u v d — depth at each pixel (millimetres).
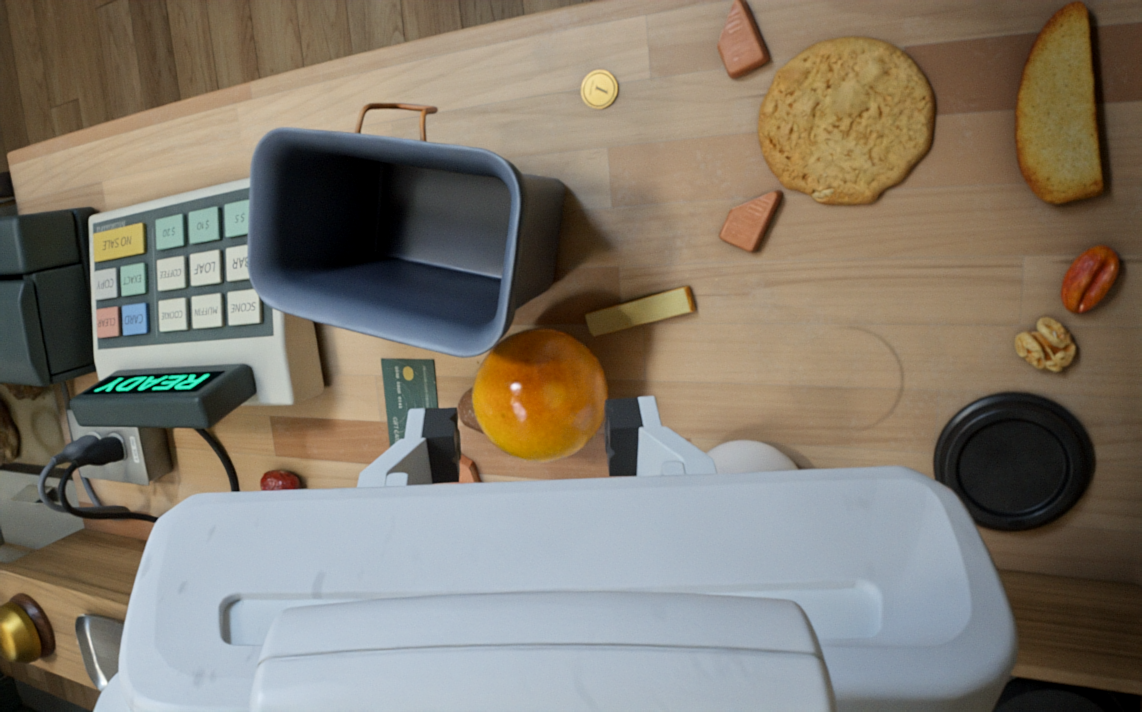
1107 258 424
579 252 628
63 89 2202
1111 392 452
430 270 688
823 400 557
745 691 80
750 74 519
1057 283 453
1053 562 497
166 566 213
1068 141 418
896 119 471
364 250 717
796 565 176
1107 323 443
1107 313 442
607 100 577
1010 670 141
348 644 94
